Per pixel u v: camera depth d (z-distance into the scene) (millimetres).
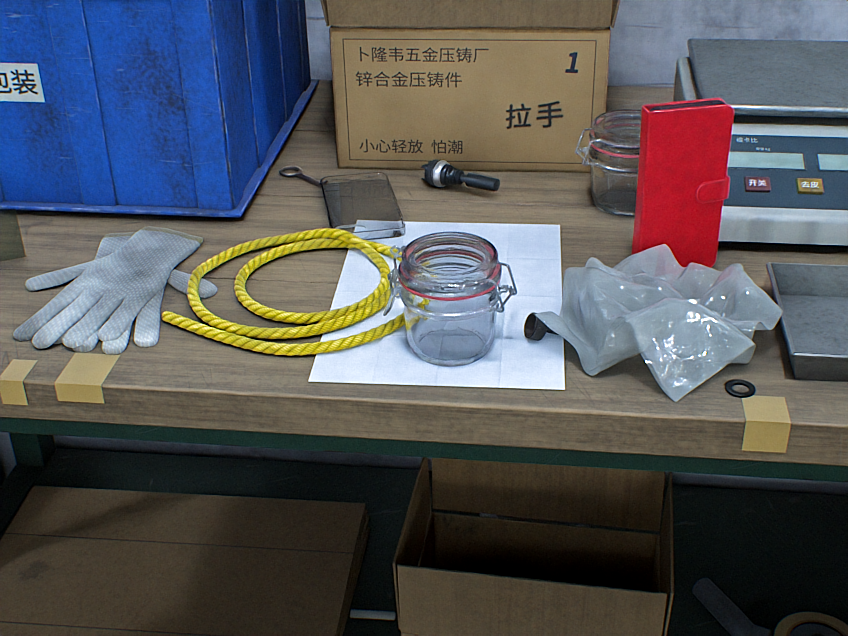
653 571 1520
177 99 1151
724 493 1814
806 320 1015
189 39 1113
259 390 942
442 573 1291
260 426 955
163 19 1109
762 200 1118
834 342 983
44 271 1128
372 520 1776
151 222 1212
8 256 1153
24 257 1151
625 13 1502
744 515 1769
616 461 965
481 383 941
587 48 1224
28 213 1237
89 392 957
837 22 1475
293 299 1067
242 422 955
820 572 1660
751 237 1118
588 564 1542
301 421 947
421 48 1240
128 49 1130
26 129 1188
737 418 896
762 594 1625
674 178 1042
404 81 1261
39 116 1179
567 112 1263
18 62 1151
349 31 1237
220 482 1863
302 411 941
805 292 1051
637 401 918
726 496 1808
